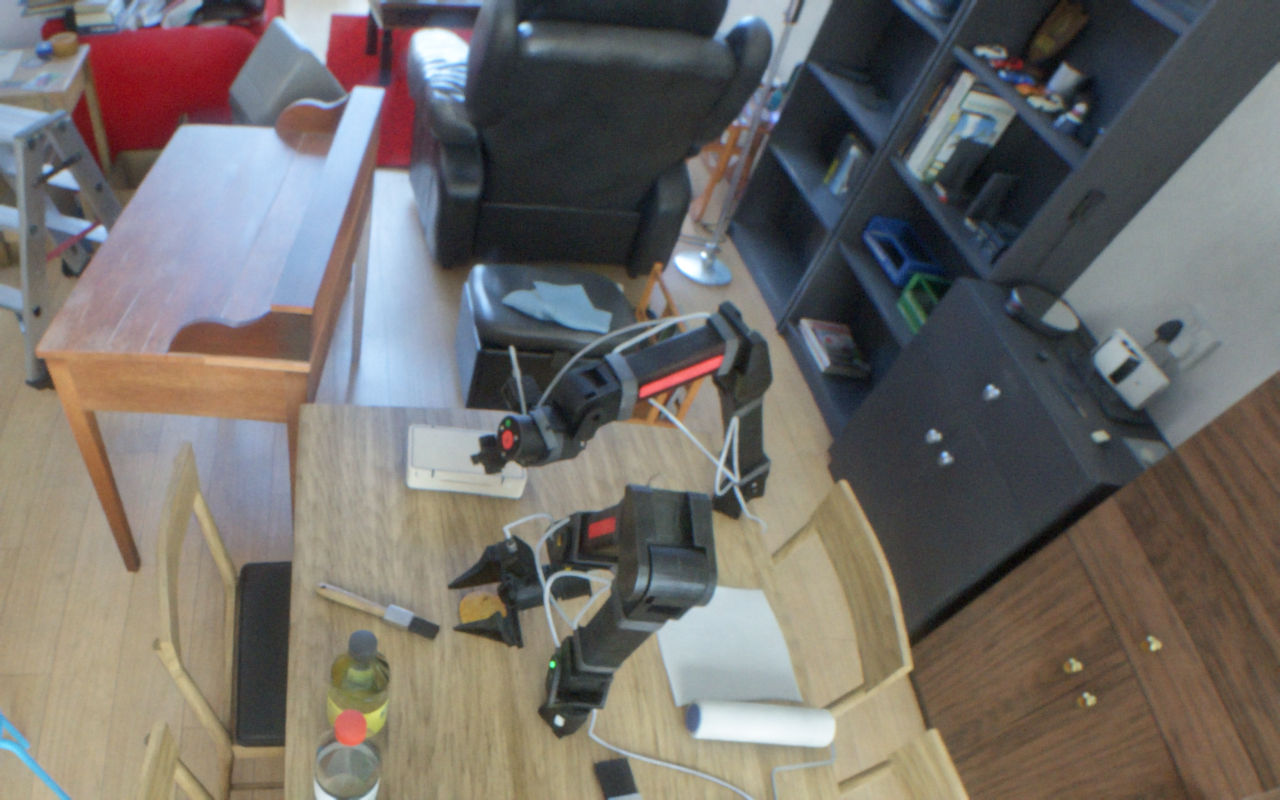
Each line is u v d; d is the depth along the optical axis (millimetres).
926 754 983
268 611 1403
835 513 1179
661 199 2218
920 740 990
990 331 1475
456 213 2268
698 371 807
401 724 999
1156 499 1136
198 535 2037
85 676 1865
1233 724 1026
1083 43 1355
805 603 2022
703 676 1041
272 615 1400
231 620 1440
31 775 1764
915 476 1792
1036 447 1394
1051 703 1412
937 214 1691
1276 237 1065
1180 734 1120
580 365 1980
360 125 1429
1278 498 927
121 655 1889
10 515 2067
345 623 1055
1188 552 1085
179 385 1336
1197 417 1271
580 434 857
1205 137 1148
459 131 2075
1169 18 1027
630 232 2391
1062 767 1387
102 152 2474
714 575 632
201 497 1233
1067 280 1513
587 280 1994
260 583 1426
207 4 2436
